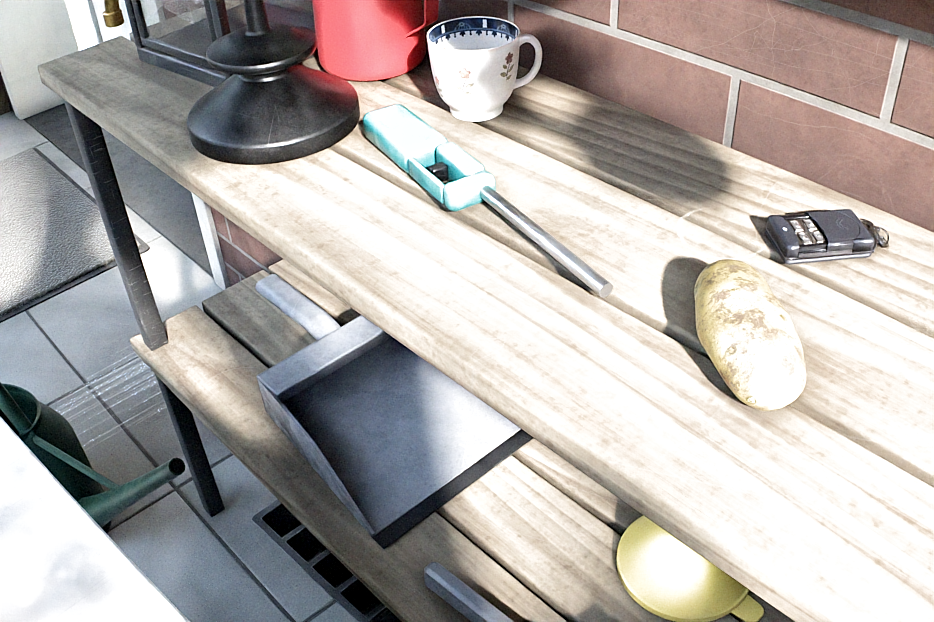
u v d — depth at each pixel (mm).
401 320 494
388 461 860
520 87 714
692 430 419
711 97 638
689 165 608
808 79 572
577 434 421
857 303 486
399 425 897
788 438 412
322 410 918
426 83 728
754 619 708
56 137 2110
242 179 621
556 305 496
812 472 395
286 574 1120
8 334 1523
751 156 636
